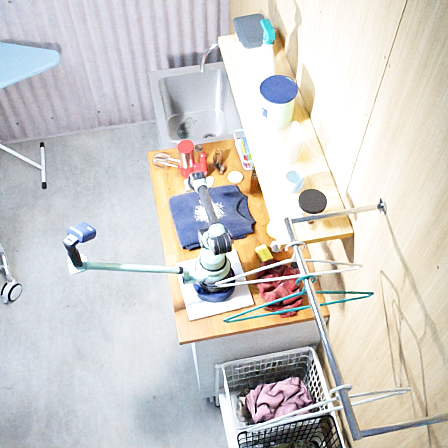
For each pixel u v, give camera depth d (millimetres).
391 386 1736
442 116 1177
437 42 1151
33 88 3587
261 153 1995
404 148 1371
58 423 2929
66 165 3827
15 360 3106
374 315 1773
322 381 2363
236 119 2953
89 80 3636
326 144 1954
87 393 3009
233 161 2688
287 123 2034
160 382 3038
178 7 3309
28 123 3839
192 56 3615
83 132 3979
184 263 2377
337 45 1699
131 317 3237
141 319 3230
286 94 1941
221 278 2170
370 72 1495
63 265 3418
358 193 1728
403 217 1442
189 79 3086
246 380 2785
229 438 2627
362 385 2020
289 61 2243
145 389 3018
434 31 1156
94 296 3308
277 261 2330
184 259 2404
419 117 1273
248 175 2643
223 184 2616
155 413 2952
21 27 3232
